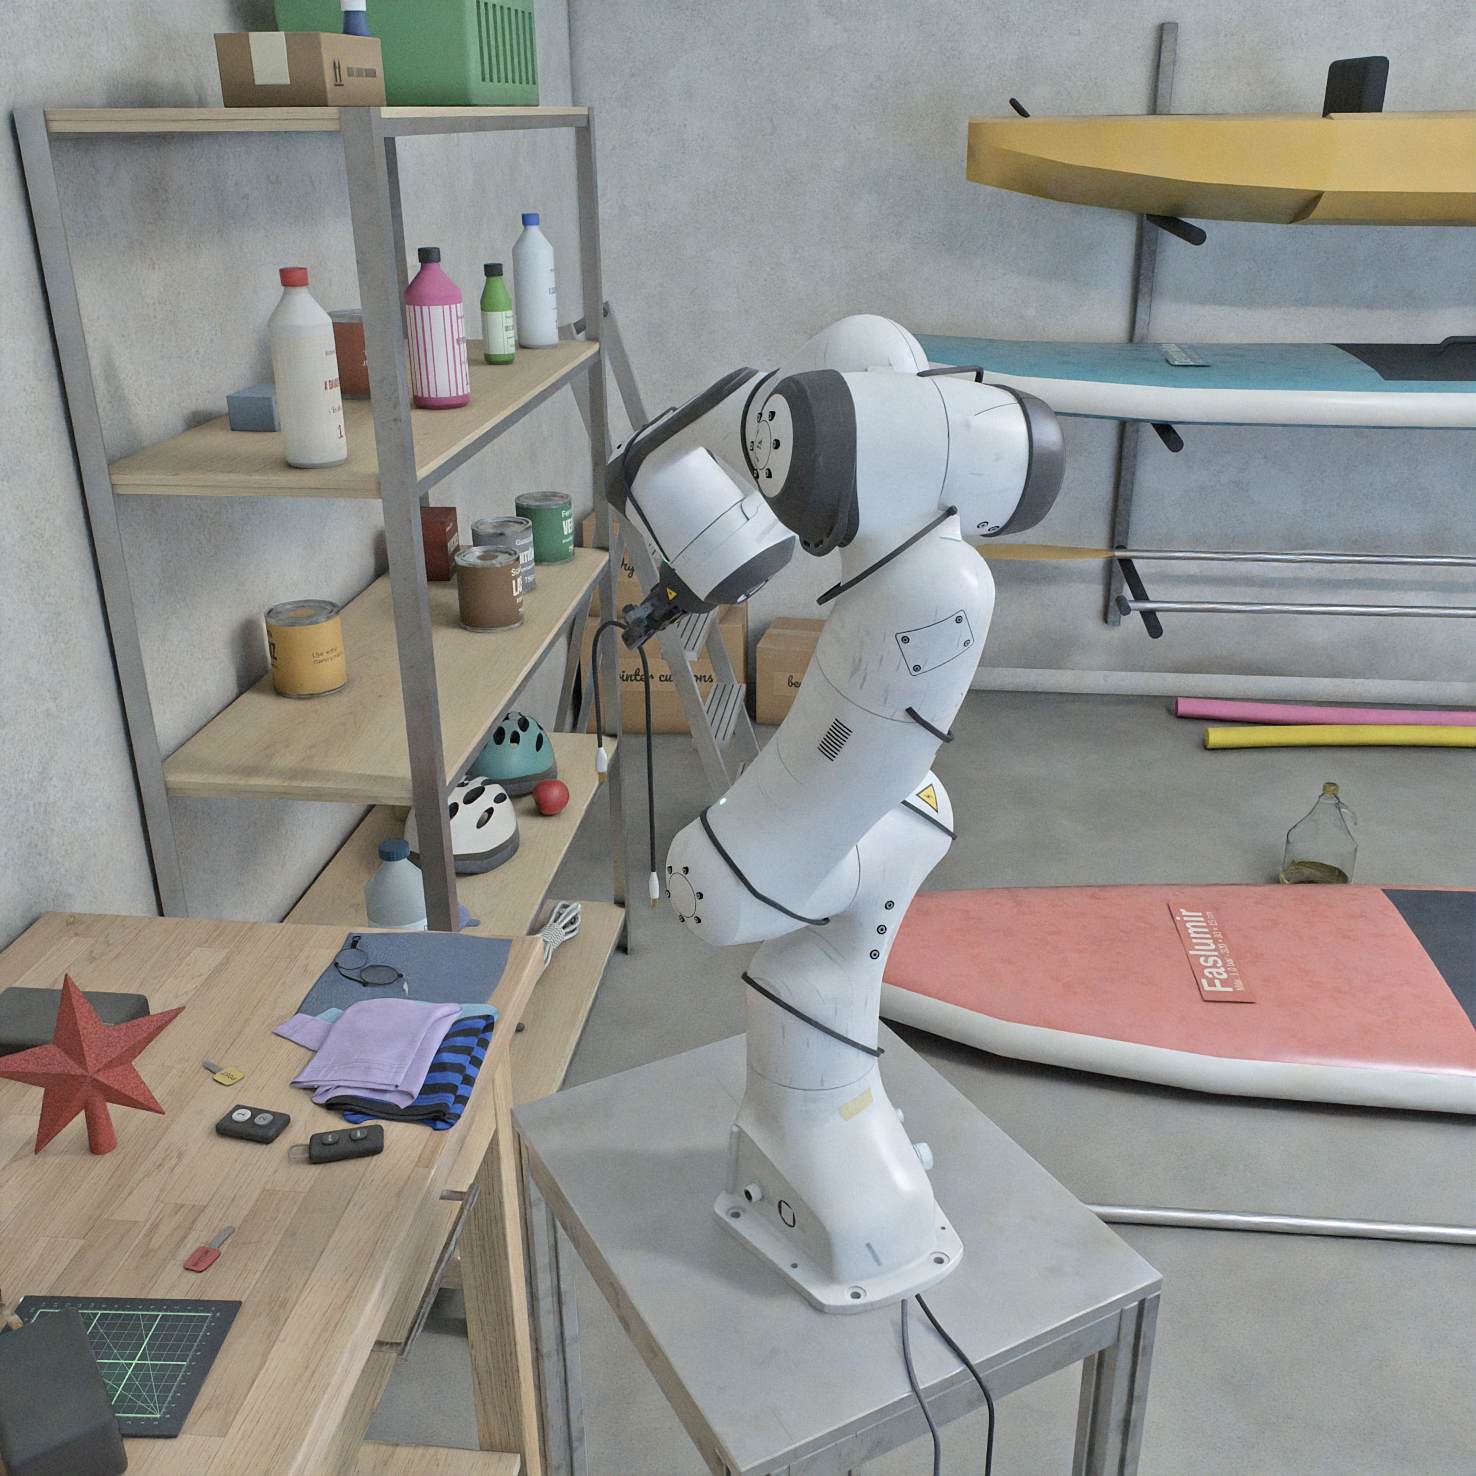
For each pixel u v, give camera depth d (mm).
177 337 2096
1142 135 3608
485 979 1653
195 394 2154
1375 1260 2492
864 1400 1084
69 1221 1301
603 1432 2182
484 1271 1819
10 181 1703
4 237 1695
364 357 2297
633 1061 3029
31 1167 1368
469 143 3399
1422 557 4403
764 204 4426
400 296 2911
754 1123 1232
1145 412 3769
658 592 1533
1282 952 3113
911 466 957
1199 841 3912
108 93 1899
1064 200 3910
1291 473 4554
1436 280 4295
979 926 3190
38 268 1762
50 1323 1101
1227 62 4139
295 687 2284
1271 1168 2709
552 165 4159
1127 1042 2867
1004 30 4171
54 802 1835
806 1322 1154
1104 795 4177
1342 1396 2232
